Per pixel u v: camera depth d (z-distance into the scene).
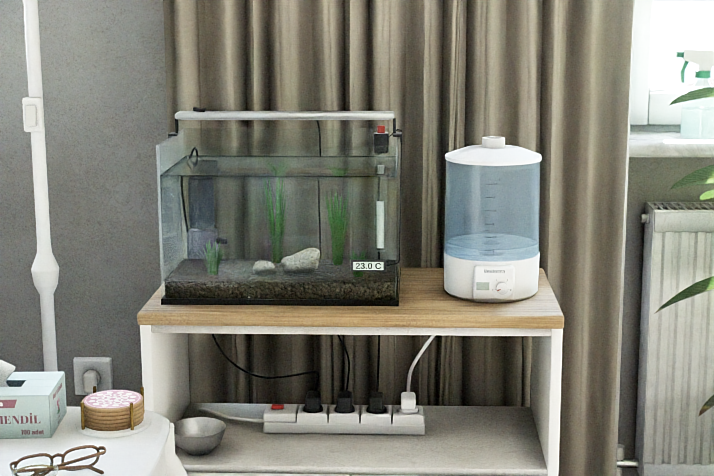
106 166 2.779
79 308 2.847
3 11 2.721
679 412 2.694
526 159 2.107
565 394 2.544
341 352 2.534
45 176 2.334
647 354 2.675
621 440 2.850
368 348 2.551
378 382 2.386
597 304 2.521
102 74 2.739
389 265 2.106
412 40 2.427
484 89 2.399
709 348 2.663
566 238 2.494
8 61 2.742
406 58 2.441
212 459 2.183
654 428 2.707
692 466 2.716
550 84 2.391
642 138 2.649
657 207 2.657
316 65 2.436
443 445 2.244
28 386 1.942
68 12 2.715
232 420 2.376
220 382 2.591
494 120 2.403
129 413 1.935
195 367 2.538
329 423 2.296
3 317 2.859
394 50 2.391
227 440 2.273
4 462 1.822
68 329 2.858
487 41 2.375
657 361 2.678
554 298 2.169
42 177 2.330
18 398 1.903
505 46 2.425
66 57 2.735
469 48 2.415
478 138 2.420
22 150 2.780
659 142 2.583
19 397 1.902
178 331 2.111
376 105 2.411
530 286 2.160
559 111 2.408
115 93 2.746
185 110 2.438
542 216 2.459
